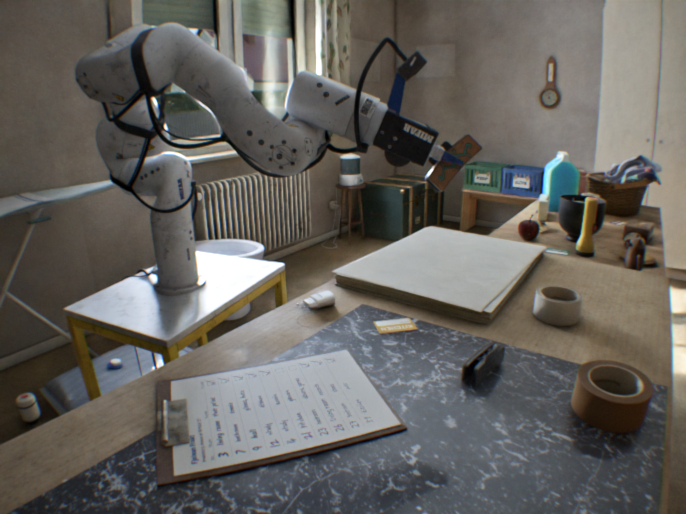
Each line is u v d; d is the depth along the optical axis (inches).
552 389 25.17
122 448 21.19
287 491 18.84
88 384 38.38
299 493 18.72
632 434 20.63
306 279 123.07
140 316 35.00
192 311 35.89
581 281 40.95
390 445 21.59
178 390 25.81
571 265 45.17
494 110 156.52
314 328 33.84
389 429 22.54
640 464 18.54
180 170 36.62
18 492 17.50
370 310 36.40
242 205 118.53
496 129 158.08
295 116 26.46
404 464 20.29
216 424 22.94
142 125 32.45
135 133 32.60
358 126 25.12
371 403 24.61
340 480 19.45
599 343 29.92
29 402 62.16
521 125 152.08
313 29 134.26
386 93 173.39
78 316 35.49
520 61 145.68
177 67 25.33
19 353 80.46
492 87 154.50
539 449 20.53
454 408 24.16
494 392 25.34
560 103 141.63
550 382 25.86
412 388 26.15
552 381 25.94
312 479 19.53
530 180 142.05
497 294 36.20
